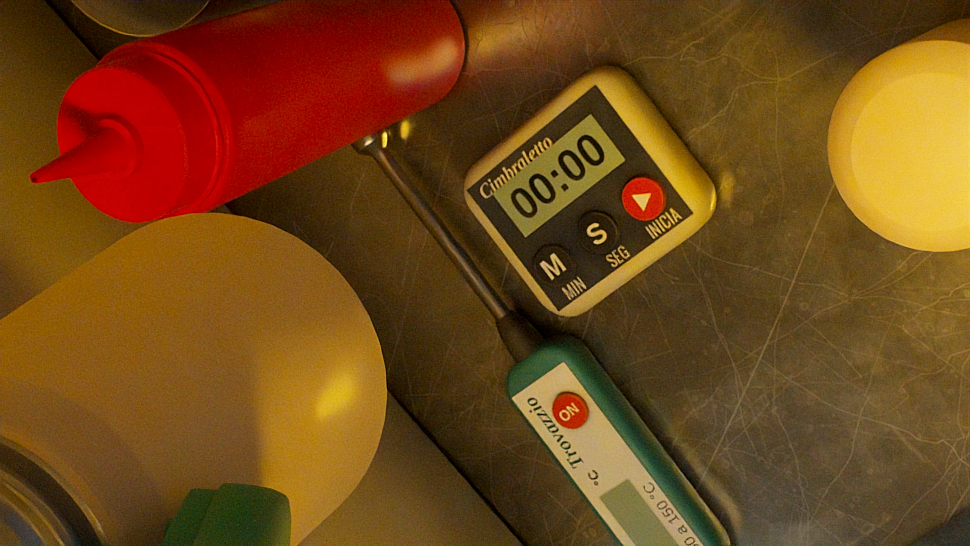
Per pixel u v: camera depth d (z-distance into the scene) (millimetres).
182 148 407
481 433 603
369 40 492
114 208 423
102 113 414
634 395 570
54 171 389
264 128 434
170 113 405
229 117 418
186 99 410
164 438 175
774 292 535
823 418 542
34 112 565
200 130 412
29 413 168
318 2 490
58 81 589
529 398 569
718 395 556
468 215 575
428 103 549
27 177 538
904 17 489
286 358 210
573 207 533
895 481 539
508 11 543
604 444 562
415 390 610
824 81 505
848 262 521
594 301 544
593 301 543
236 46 436
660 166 516
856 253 519
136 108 409
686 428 566
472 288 572
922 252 510
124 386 177
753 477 561
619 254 531
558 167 530
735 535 571
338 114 473
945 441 527
